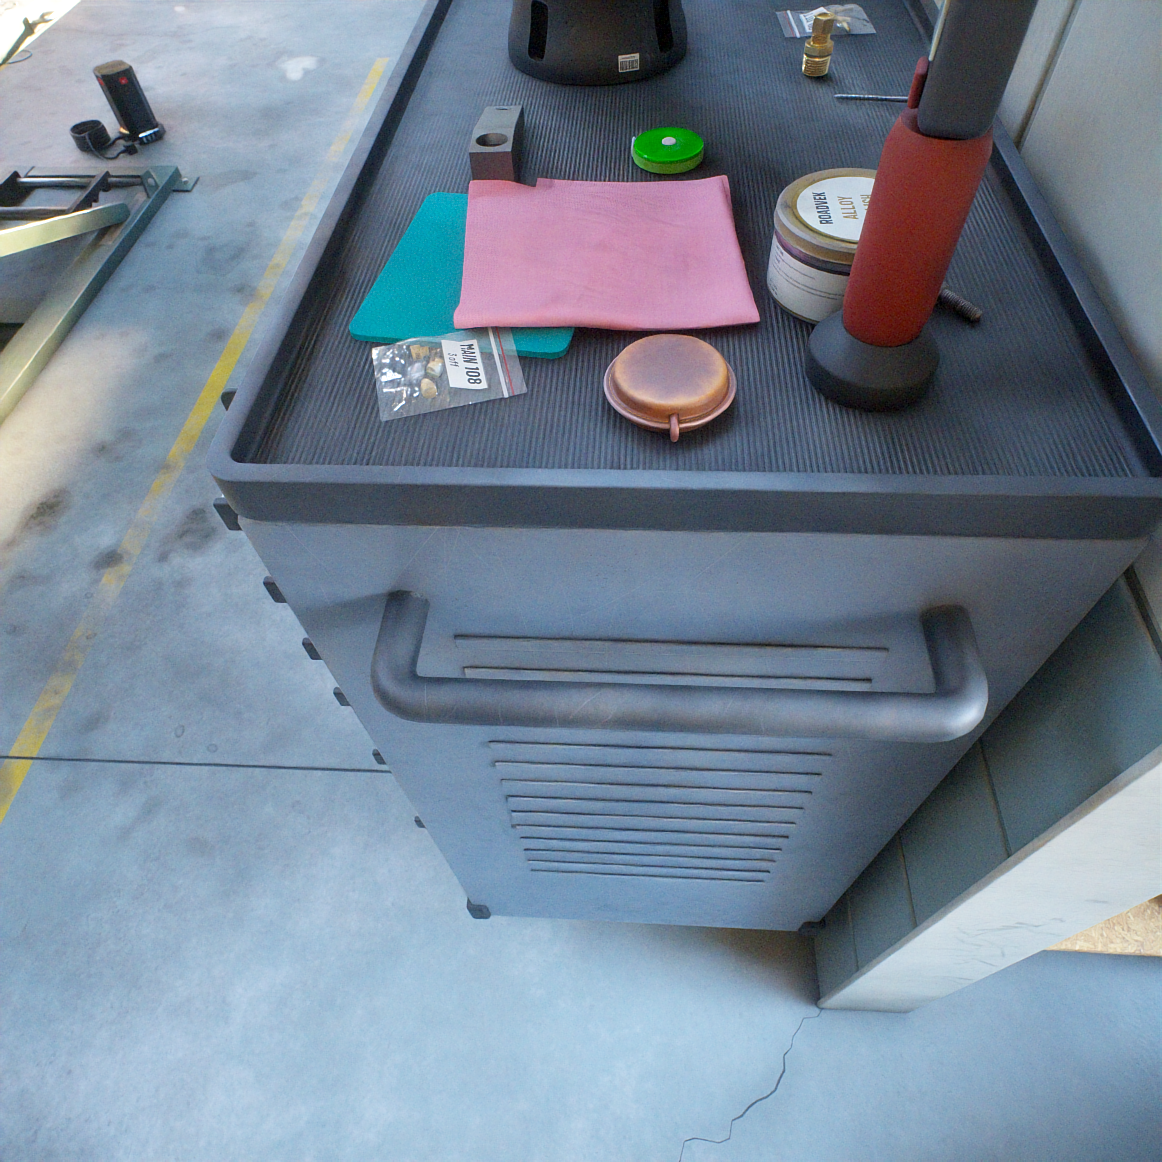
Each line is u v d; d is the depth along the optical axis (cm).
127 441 185.6
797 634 45.0
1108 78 47.0
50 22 193.1
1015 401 39.5
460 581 42.5
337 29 336.5
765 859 79.2
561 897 95.9
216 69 315.1
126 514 171.6
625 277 46.2
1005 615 42.3
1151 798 43.9
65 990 115.2
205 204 251.2
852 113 59.0
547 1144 102.2
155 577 160.8
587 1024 110.1
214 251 234.4
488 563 41.1
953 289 45.3
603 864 83.2
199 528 168.4
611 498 35.8
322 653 49.9
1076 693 48.4
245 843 127.1
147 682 145.9
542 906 100.1
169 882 123.9
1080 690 48.0
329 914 120.1
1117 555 37.7
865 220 35.0
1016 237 48.3
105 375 200.8
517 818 73.4
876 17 69.8
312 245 48.1
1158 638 41.5
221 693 143.9
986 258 47.1
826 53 61.4
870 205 34.2
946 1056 106.5
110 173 257.6
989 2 26.4
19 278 228.9
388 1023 111.1
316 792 131.9
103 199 255.2
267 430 40.2
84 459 182.4
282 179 259.4
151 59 323.2
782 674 48.8
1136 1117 101.9
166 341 208.6
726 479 35.2
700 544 38.8
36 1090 107.9
